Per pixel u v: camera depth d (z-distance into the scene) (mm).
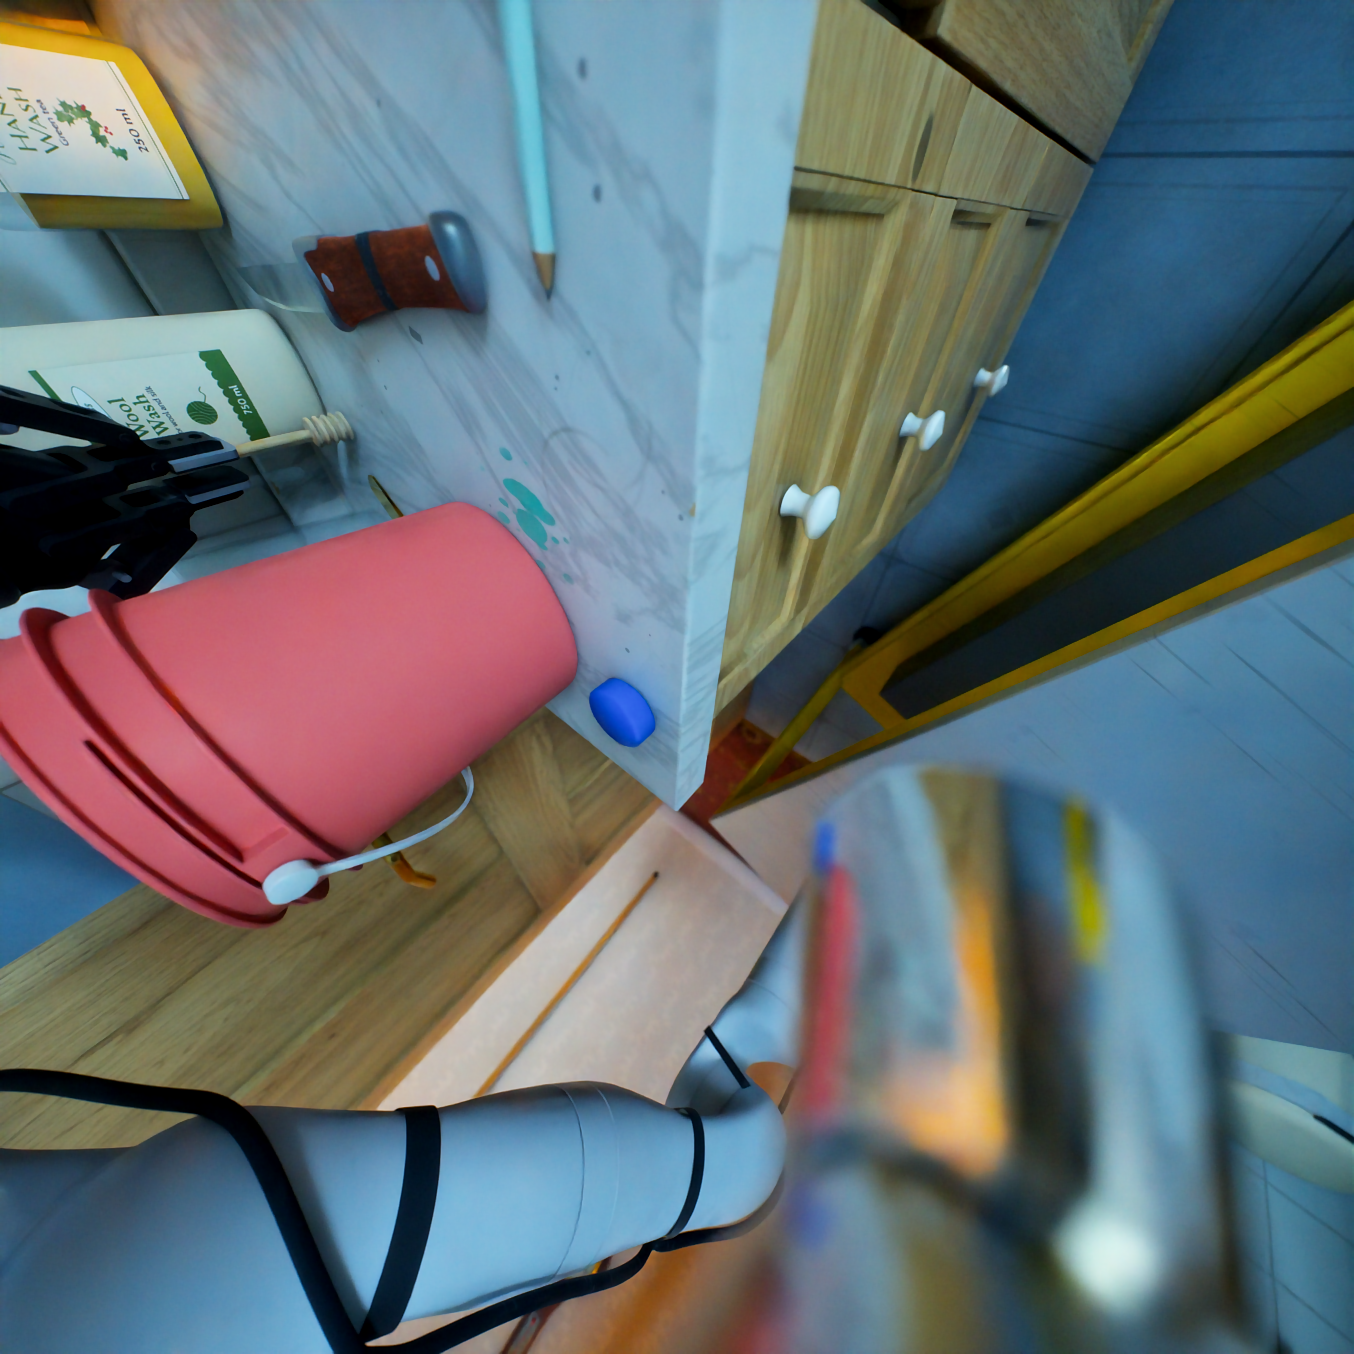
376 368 264
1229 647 228
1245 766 250
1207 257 544
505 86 125
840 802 58
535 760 708
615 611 241
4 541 225
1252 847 269
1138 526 528
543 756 721
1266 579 214
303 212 224
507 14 108
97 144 234
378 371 265
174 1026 460
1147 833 305
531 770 714
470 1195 241
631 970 2091
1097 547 573
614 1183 296
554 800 829
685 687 240
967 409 615
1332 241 490
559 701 378
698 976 2085
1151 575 493
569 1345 1399
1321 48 442
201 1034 491
